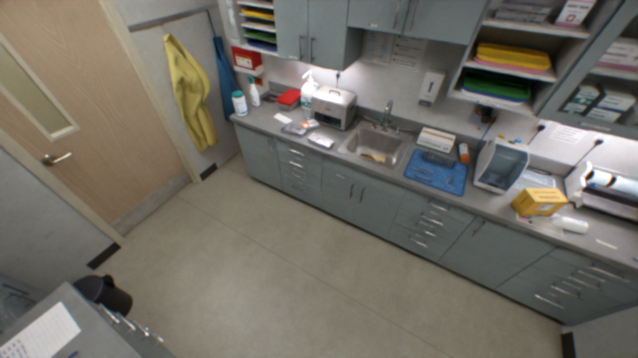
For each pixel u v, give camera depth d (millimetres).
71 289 1193
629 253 1321
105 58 1778
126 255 2277
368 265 2208
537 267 1609
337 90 2083
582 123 1233
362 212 2197
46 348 1028
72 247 1969
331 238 2398
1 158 1456
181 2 2006
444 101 1819
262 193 2797
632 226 1438
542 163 1730
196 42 2242
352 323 1888
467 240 1771
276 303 1988
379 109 2131
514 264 1691
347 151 1910
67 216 1860
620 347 1421
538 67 1217
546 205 1403
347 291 2053
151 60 1970
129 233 2438
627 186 1462
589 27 1092
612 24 990
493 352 1760
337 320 1903
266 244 2353
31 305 1497
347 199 2188
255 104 2367
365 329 1860
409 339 1816
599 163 1579
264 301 1999
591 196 1500
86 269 2130
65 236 1897
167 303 1989
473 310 1951
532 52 1361
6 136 1465
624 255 1313
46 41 1498
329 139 2019
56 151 1730
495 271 1824
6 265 1655
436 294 2035
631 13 950
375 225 2221
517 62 1243
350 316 1922
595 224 1448
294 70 2325
